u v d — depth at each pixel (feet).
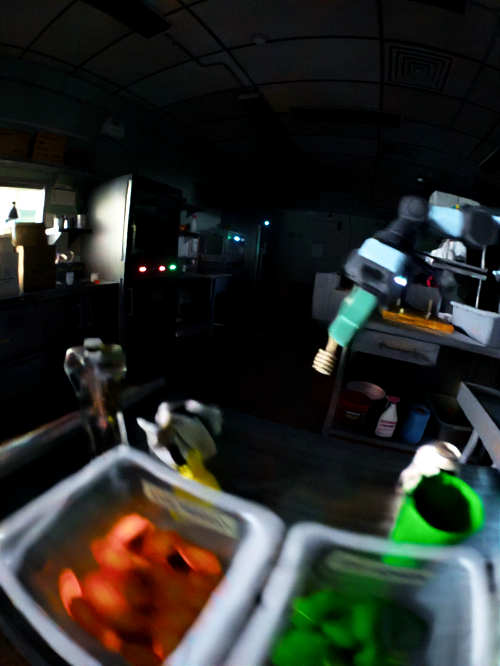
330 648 0.305
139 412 1.475
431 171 9.472
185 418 1.244
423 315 4.817
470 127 4.833
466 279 18.604
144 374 8.149
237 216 14.385
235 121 8.751
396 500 0.946
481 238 0.842
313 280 16.181
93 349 0.830
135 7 2.086
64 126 4.991
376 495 0.989
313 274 16.094
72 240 6.558
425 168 9.411
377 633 0.305
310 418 6.711
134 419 1.399
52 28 1.823
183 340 11.860
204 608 0.446
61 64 3.419
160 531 0.654
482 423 1.577
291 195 20.508
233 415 1.581
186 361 9.583
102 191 6.266
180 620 0.388
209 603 0.461
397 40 2.711
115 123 6.589
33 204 12.267
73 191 6.239
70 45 2.775
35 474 0.828
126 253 6.380
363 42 3.202
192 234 11.300
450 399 5.373
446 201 5.576
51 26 1.734
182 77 5.540
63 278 6.191
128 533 0.611
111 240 6.459
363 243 14.540
